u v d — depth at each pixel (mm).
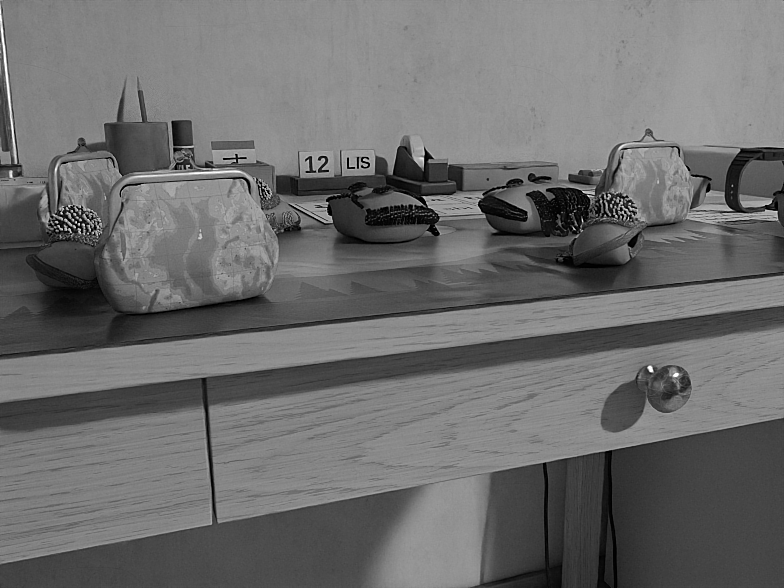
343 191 1008
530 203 658
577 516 1254
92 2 931
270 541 1178
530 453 529
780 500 995
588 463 1231
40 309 438
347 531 1221
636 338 539
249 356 404
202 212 428
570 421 535
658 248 603
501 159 1167
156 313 427
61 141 954
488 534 1318
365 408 478
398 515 1247
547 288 475
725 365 573
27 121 936
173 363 391
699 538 1150
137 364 384
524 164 1049
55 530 428
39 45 922
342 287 483
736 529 1075
